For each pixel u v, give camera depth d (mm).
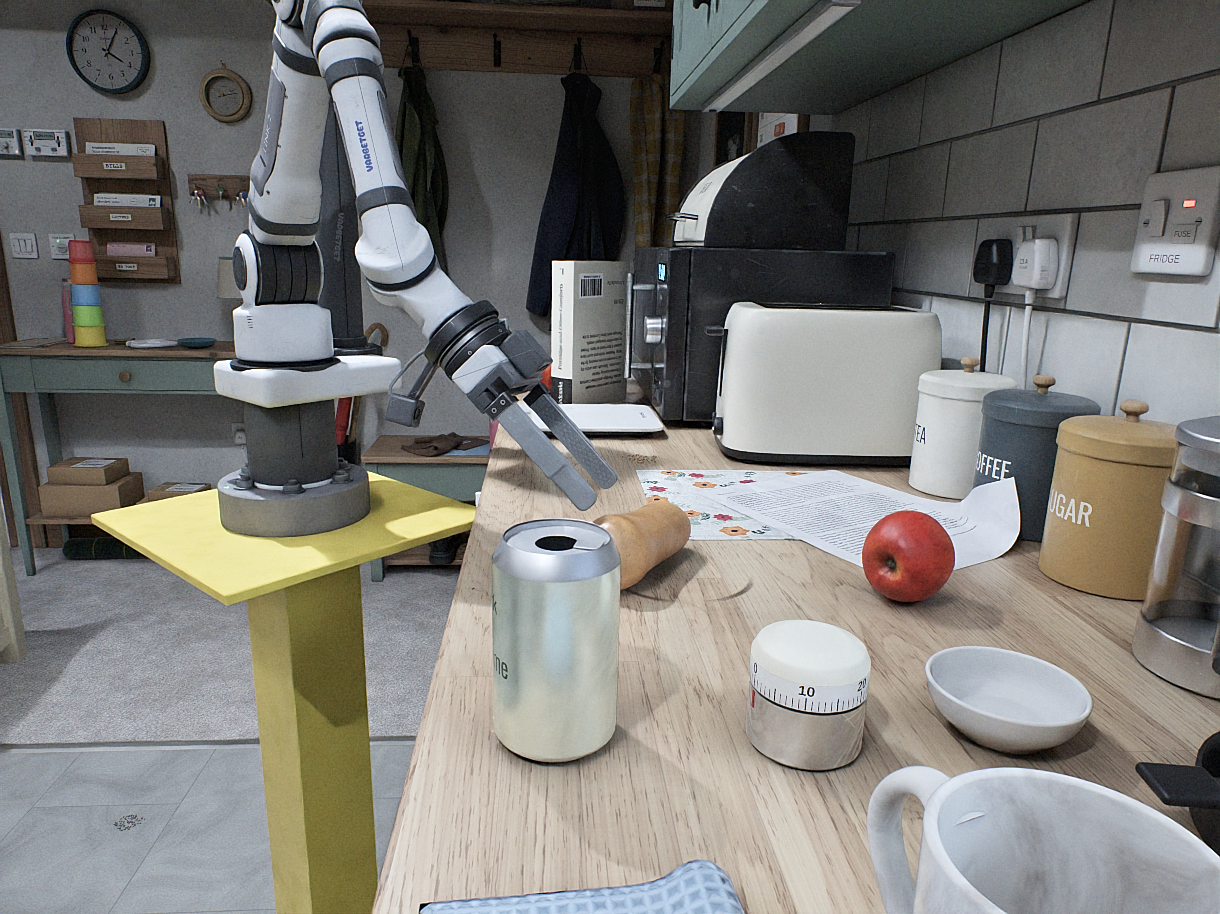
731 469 992
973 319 1038
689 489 901
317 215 872
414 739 1976
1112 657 549
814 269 1154
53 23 2695
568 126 2761
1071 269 850
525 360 651
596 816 383
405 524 962
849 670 409
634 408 1257
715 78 1247
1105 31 796
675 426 1222
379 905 329
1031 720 457
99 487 2837
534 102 2864
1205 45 674
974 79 1039
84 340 2713
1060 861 270
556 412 710
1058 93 869
